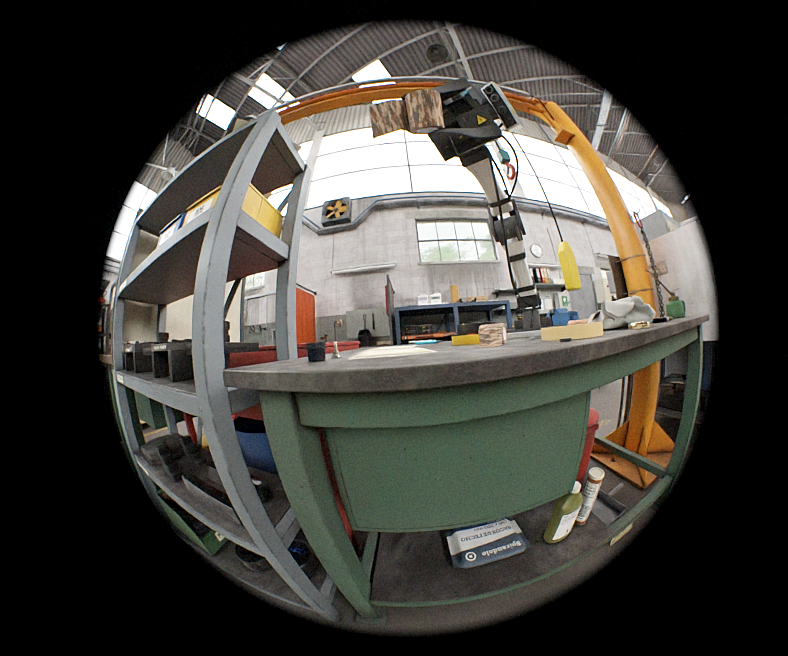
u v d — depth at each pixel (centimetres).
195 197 32.7
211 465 29.2
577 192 356.6
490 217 46.5
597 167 59.8
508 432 25.8
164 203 25.8
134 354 22.5
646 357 20.9
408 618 16.3
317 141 365.0
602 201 66.7
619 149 307.6
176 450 29.7
